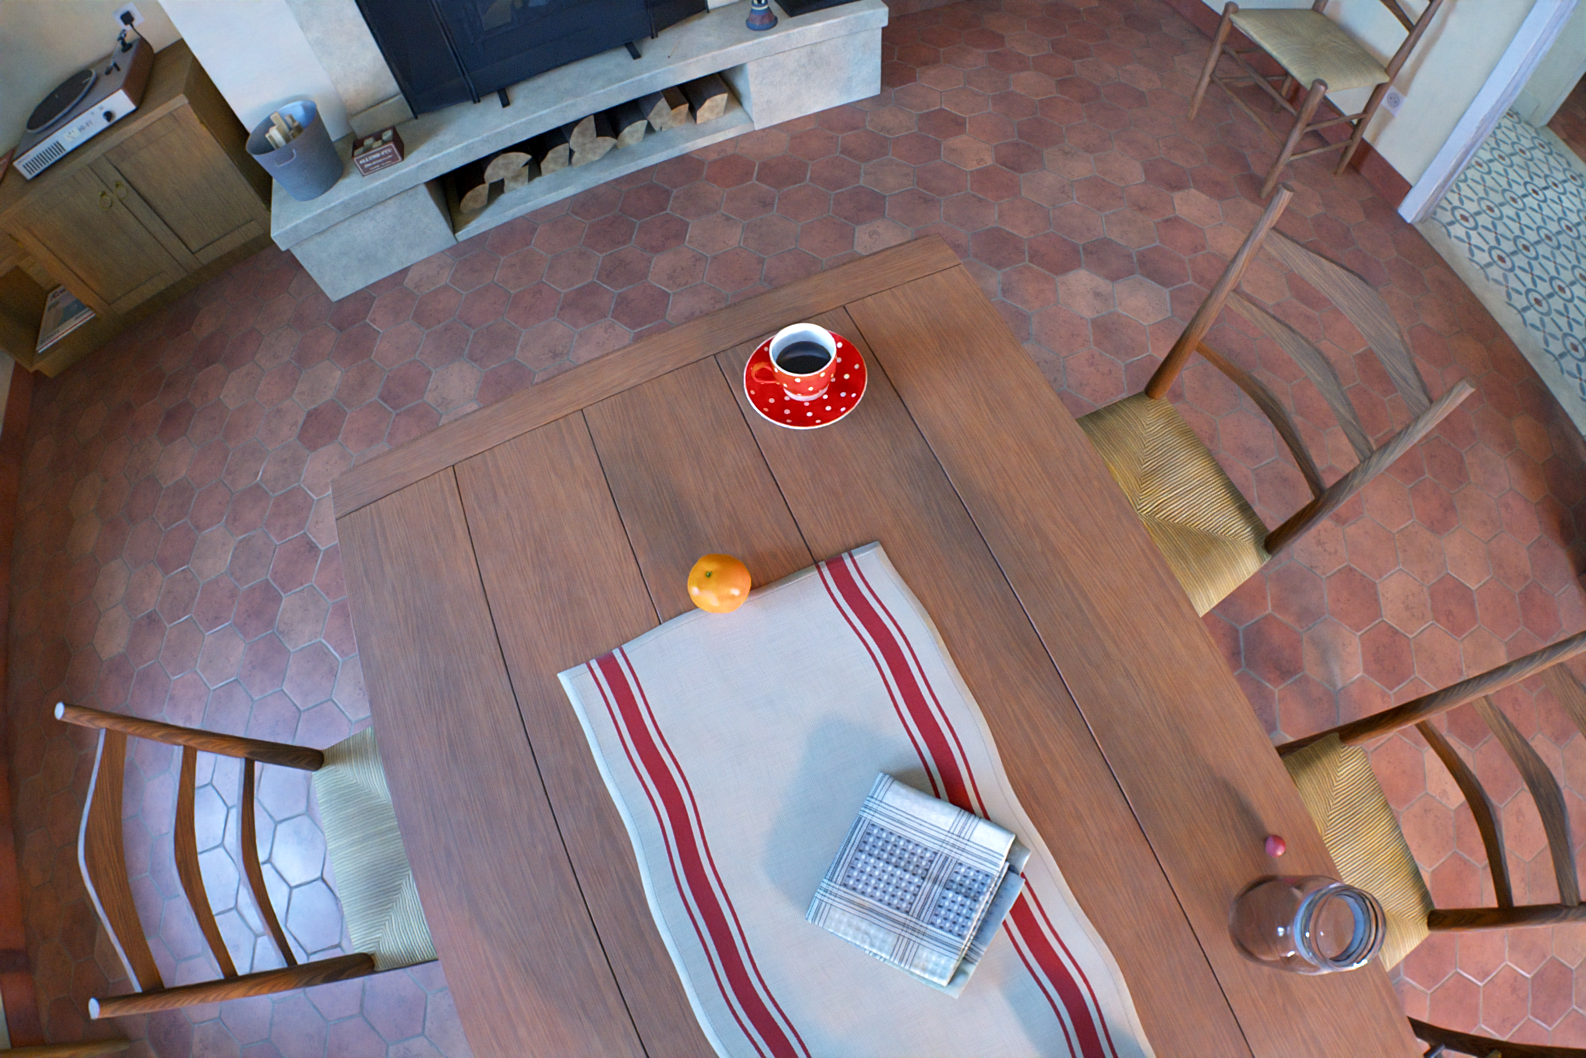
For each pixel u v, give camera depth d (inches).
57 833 59.12
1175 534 47.40
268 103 68.72
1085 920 28.24
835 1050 26.87
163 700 64.74
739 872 29.90
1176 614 33.09
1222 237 80.16
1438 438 68.61
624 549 35.84
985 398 38.00
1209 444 69.61
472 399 76.19
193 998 26.63
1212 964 27.05
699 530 35.99
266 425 77.16
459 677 33.75
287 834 59.30
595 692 33.15
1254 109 89.98
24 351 79.10
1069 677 32.32
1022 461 36.51
